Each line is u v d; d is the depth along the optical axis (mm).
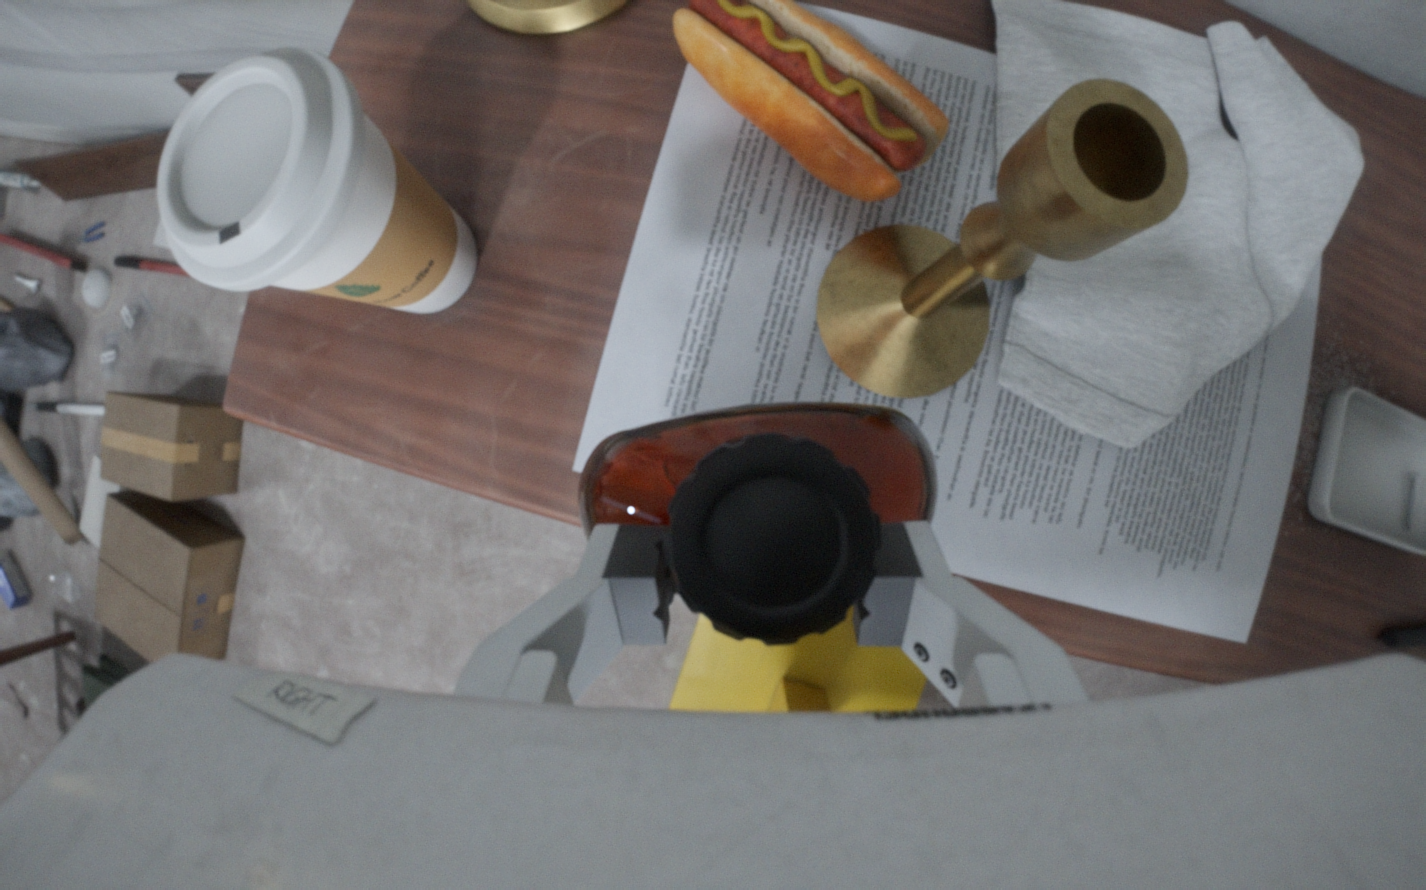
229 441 1174
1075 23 272
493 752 56
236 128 160
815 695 1086
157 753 52
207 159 161
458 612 1185
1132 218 108
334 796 50
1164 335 245
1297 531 272
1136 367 259
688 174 290
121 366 1241
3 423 1053
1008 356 277
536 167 295
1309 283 269
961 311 265
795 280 287
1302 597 272
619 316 293
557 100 294
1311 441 271
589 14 283
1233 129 271
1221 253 246
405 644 1194
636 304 292
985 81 280
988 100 280
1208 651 276
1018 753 51
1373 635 268
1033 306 267
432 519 1186
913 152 238
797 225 287
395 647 1195
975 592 83
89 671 1184
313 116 155
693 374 291
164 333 1229
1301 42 266
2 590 1226
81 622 1265
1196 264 250
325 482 1201
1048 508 281
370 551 1195
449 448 299
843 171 251
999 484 282
